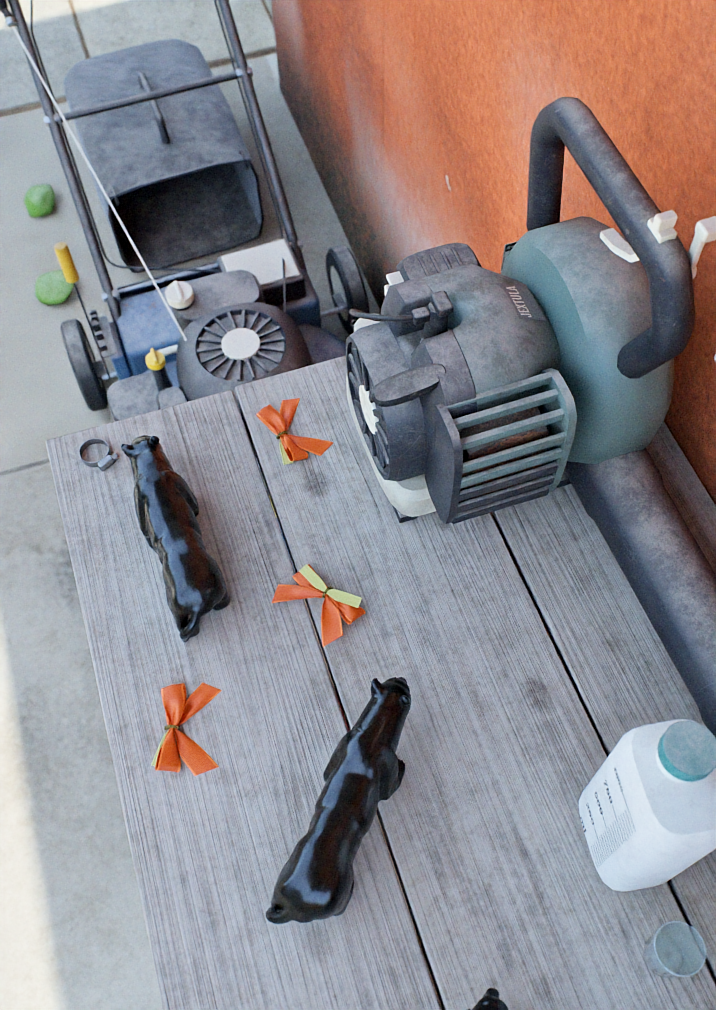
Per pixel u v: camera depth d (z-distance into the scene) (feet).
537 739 3.034
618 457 3.175
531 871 2.846
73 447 3.624
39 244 7.995
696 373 3.330
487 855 2.870
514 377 2.824
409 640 3.206
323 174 8.118
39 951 5.370
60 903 5.487
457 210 5.175
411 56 5.188
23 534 6.659
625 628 3.208
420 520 3.430
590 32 3.361
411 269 3.176
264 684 3.145
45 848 5.635
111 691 3.150
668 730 2.268
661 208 3.246
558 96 3.719
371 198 6.819
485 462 2.836
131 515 3.473
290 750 3.037
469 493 2.954
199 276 6.965
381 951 2.753
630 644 3.180
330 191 8.034
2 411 7.175
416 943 2.761
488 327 2.850
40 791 5.796
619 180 2.630
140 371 6.737
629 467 3.157
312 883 2.609
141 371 6.741
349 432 3.625
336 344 6.808
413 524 3.422
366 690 3.125
